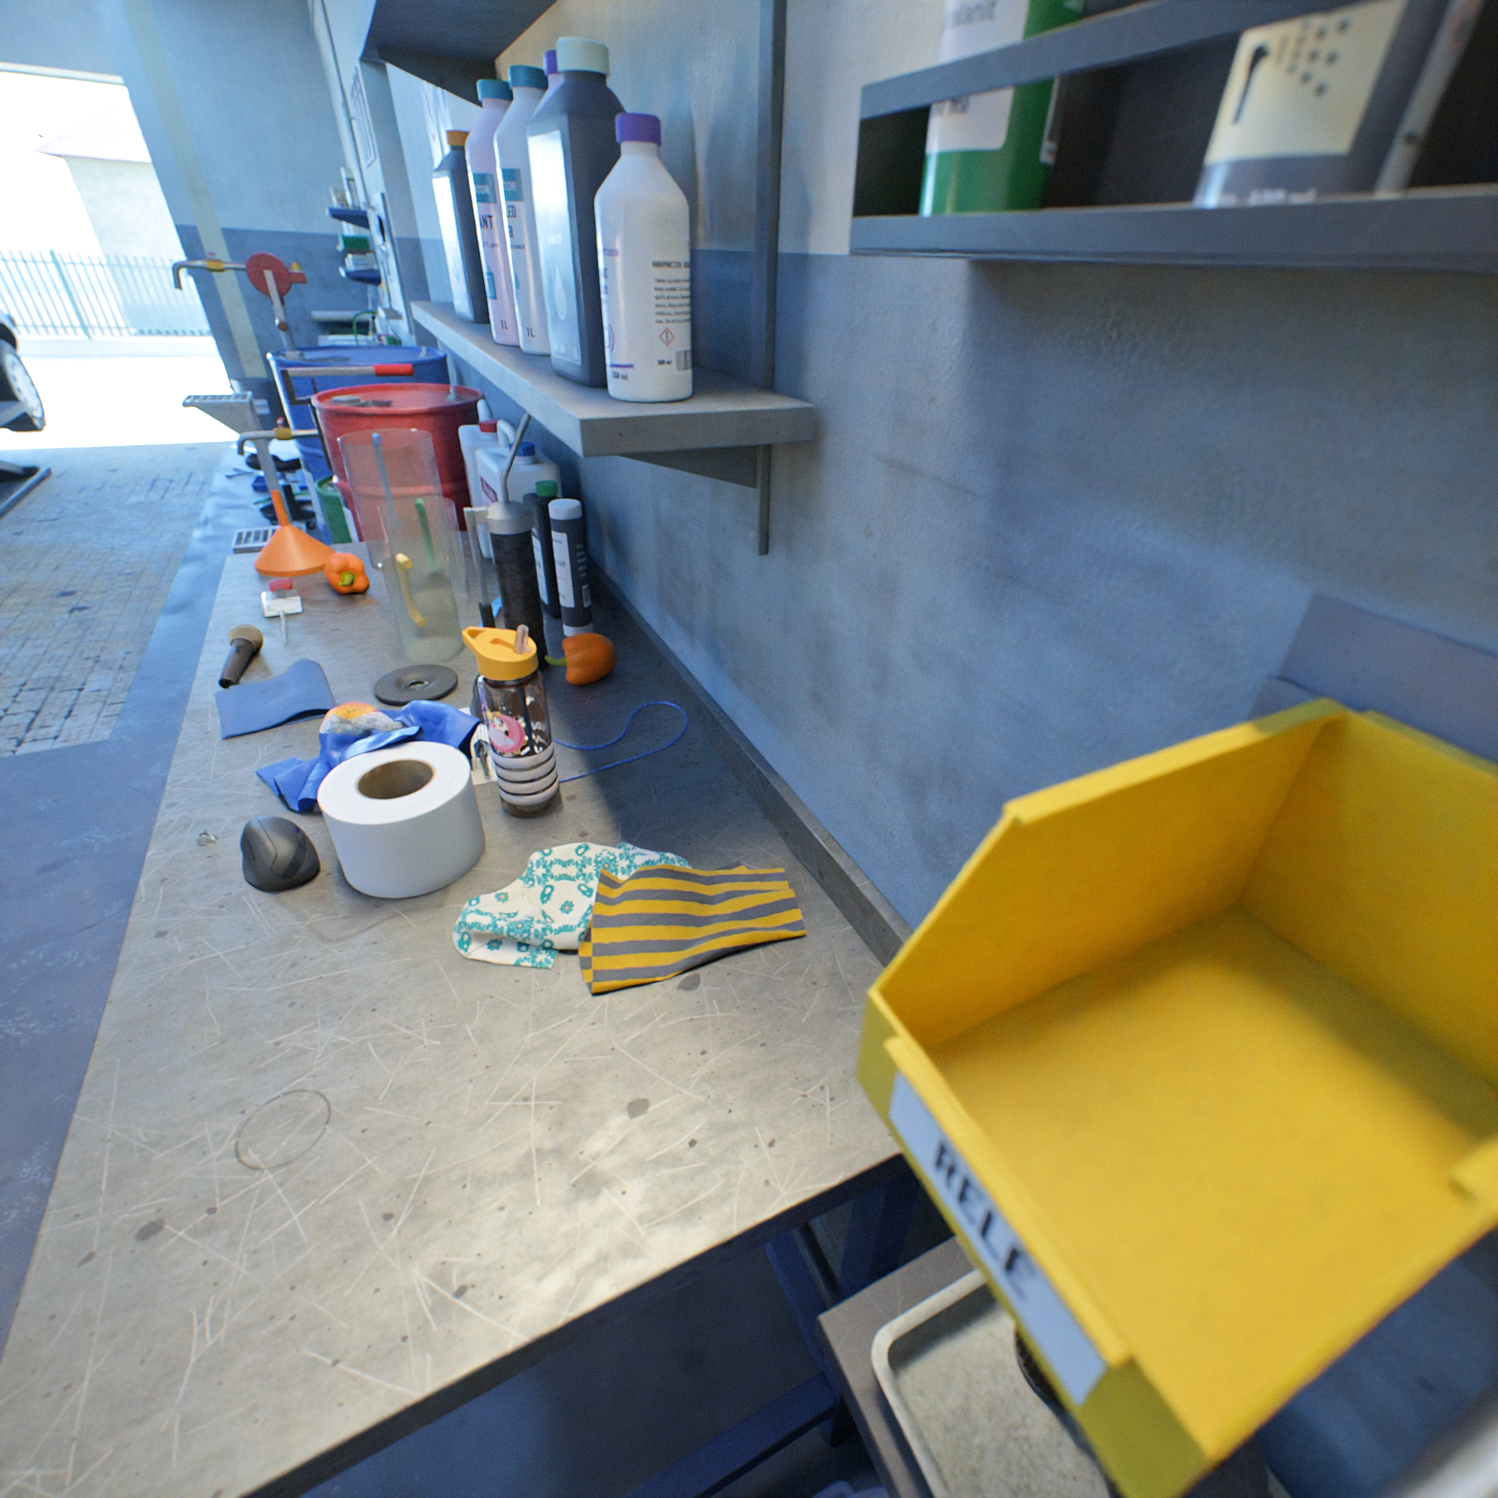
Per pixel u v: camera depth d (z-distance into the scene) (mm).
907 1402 501
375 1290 518
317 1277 524
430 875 823
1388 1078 317
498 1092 641
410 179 2814
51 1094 1571
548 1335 503
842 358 629
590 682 1228
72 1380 477
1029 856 283
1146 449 402
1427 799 309
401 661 1285
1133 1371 195
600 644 1212
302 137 5942
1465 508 291
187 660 3158
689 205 817
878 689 694
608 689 1227
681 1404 1183
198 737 1072
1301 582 348
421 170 2515
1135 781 281
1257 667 375
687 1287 1315
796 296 669
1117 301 398
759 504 800
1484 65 262
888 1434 488
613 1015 710
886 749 705
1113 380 411
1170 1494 194
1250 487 359
